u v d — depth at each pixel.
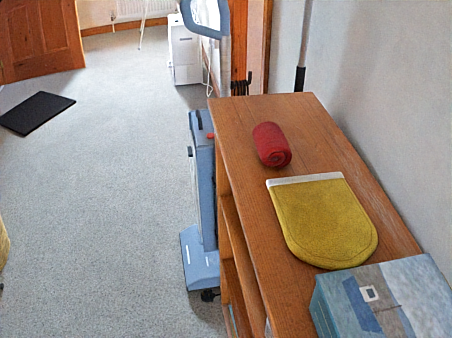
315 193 0.583
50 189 1.946
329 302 0.380
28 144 2.258
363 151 0.710
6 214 1.811
